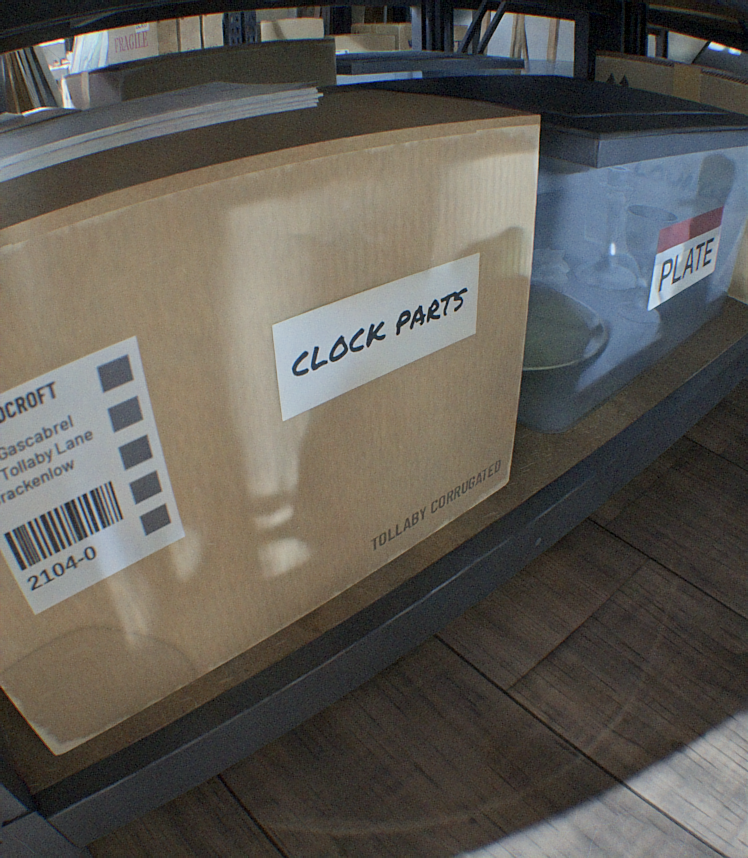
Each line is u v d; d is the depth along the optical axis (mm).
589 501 612
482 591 541
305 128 346
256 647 445
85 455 297
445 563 509
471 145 377
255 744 425
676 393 706
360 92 500
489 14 2698
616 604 591
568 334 783
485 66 1329
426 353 433
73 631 332
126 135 350
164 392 314
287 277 335
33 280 243
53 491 292
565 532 605
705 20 1221
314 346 366
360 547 479
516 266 459
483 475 552
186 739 379
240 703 405
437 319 425
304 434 392
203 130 364
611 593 603
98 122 359
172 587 372
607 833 401
